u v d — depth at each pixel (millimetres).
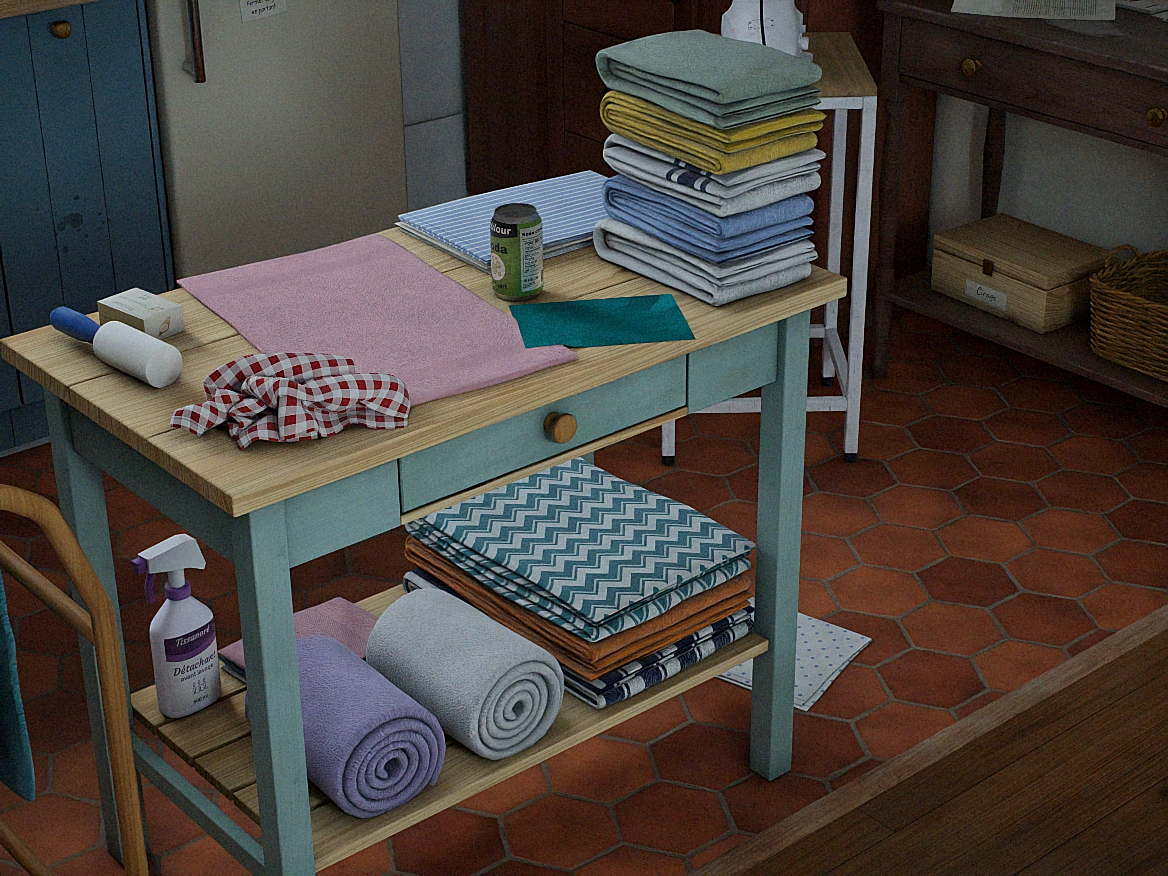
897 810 2907
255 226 4038
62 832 2880
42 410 3973
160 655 2661
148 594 2623
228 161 3946
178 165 3878
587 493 2945
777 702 2917
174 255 3982
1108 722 3101
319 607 2904
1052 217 4243
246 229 4026
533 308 2566
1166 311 3669
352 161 4138
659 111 2547
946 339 4418
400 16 4844
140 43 3779
